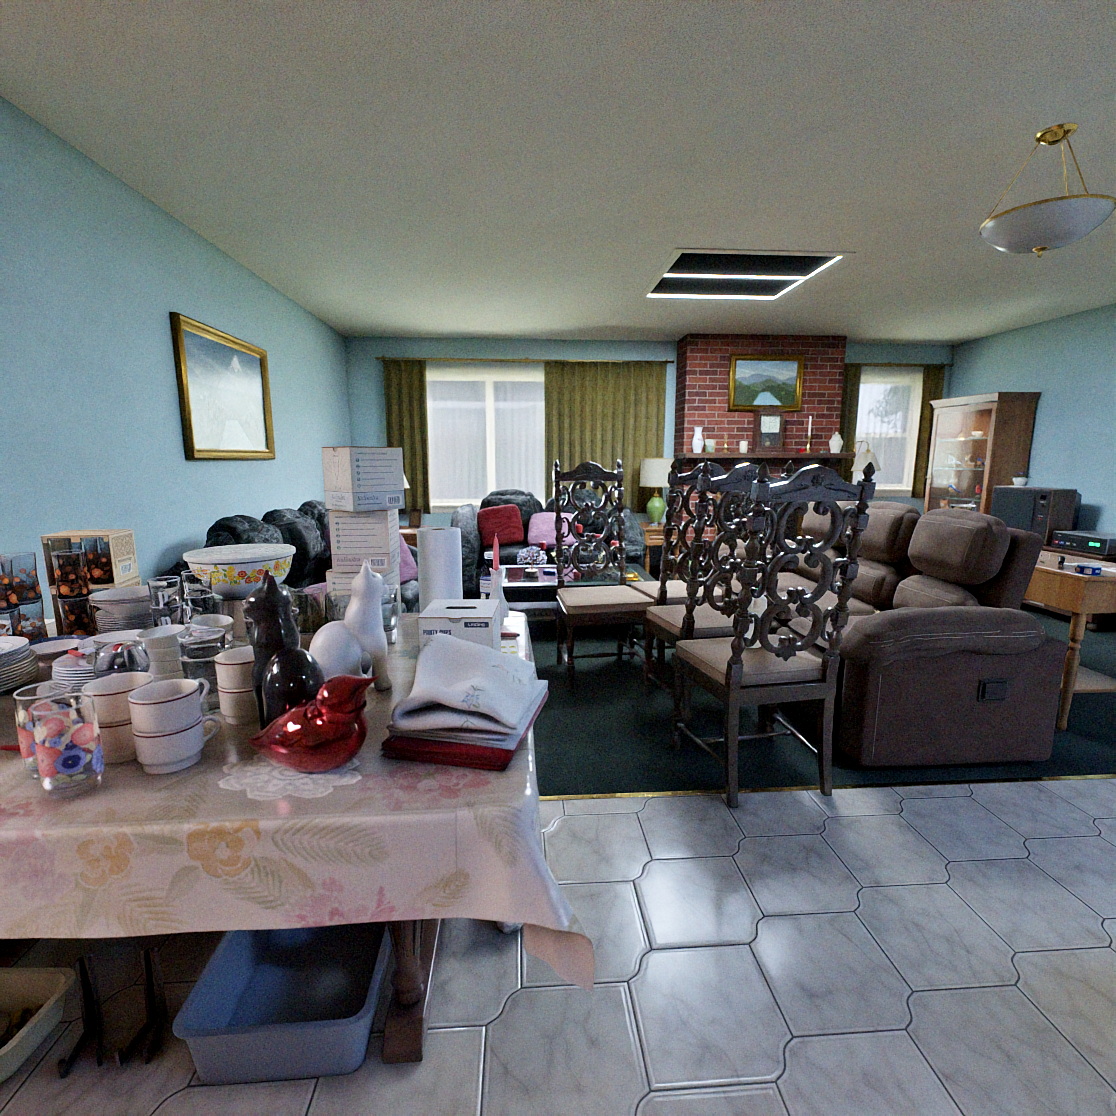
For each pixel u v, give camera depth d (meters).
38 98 2.006
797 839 1.988
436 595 1.773
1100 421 4.775
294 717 0.926
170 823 0.816
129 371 2.633
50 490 2.181
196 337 3.164
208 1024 1.271
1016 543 2.525
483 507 5.742
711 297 4.467
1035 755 2.400
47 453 2.169
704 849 1.937
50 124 2.162
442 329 5.619
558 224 3.087
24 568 2.062
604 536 3.600
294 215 2.974
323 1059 1.210
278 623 1.031
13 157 2.037
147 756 0.930
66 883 0.800
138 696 0.964
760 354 5.831
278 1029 1.168
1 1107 1.167
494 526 5.484
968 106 2.049
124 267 2.608
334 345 5.598
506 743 0.959
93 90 1.962
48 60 1.814
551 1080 1.218
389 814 0.836
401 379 5.949
